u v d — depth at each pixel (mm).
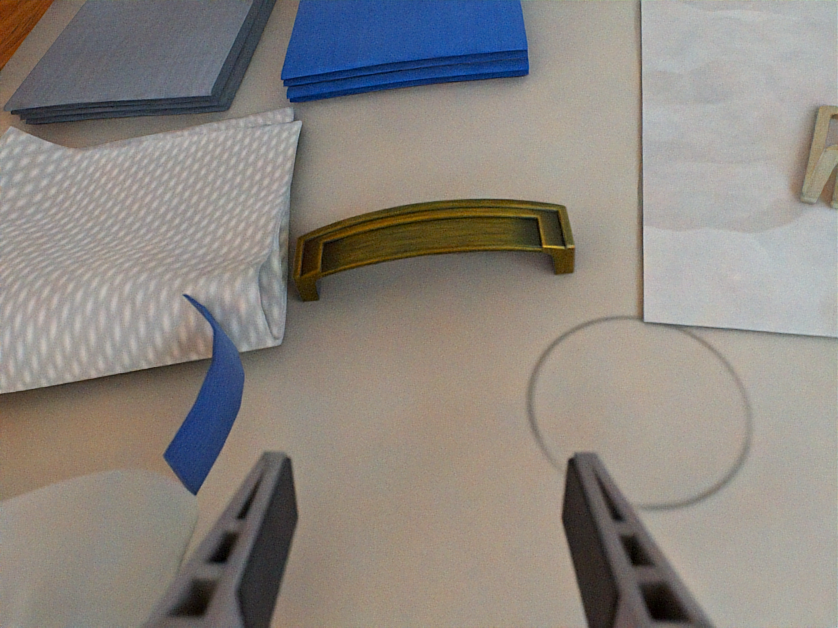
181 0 361
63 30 363
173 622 74
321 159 282
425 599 165
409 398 202
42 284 222
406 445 193
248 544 86
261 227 240
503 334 212
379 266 238
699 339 199
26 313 216
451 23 302
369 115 297
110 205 274
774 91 263
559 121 274
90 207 276
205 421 163
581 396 194
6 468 209
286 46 347
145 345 209
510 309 217
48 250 247
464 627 160
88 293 215
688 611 74
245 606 80
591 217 237
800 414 180
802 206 224
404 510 180
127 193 278
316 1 336
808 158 234
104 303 212
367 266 239
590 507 93
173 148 294
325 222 257
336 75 300
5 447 214
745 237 219
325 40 310
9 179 282
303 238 231
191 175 279
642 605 75
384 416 200
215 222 253
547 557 167
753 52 281
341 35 311
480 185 257
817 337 194
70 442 211
